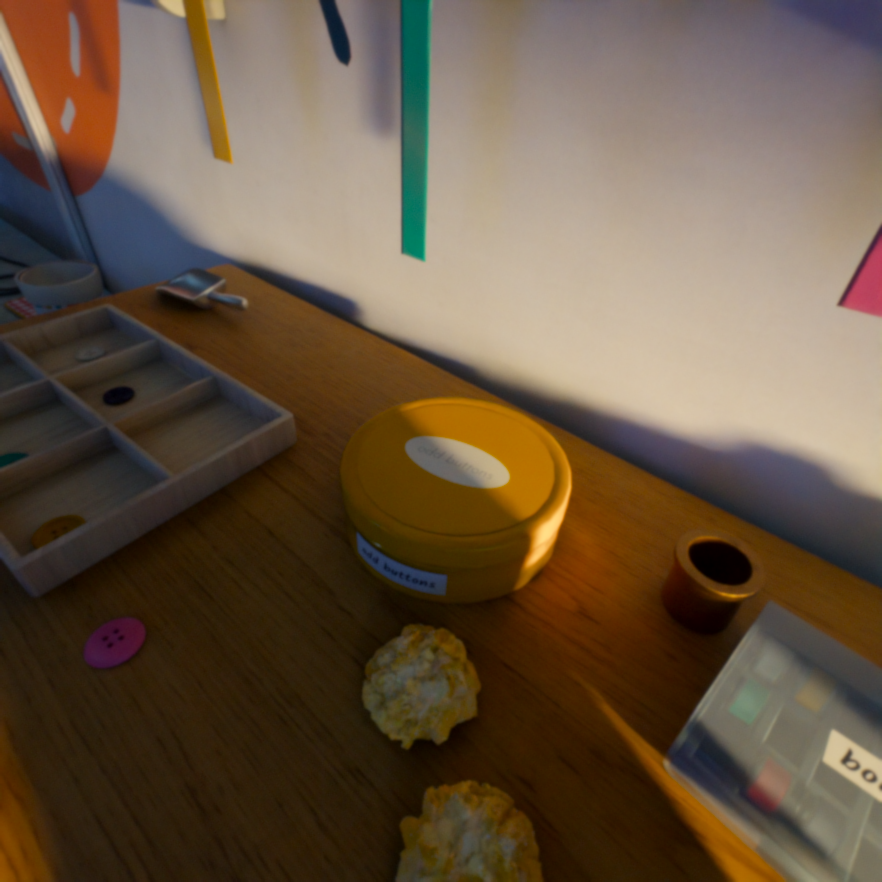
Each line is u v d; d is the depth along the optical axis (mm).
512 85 355
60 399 423
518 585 307
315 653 274
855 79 250
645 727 252
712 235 315
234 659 269
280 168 553
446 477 313
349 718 249
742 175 293
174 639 276
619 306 374
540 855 212
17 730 240
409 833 204
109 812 218
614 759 240
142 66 640
